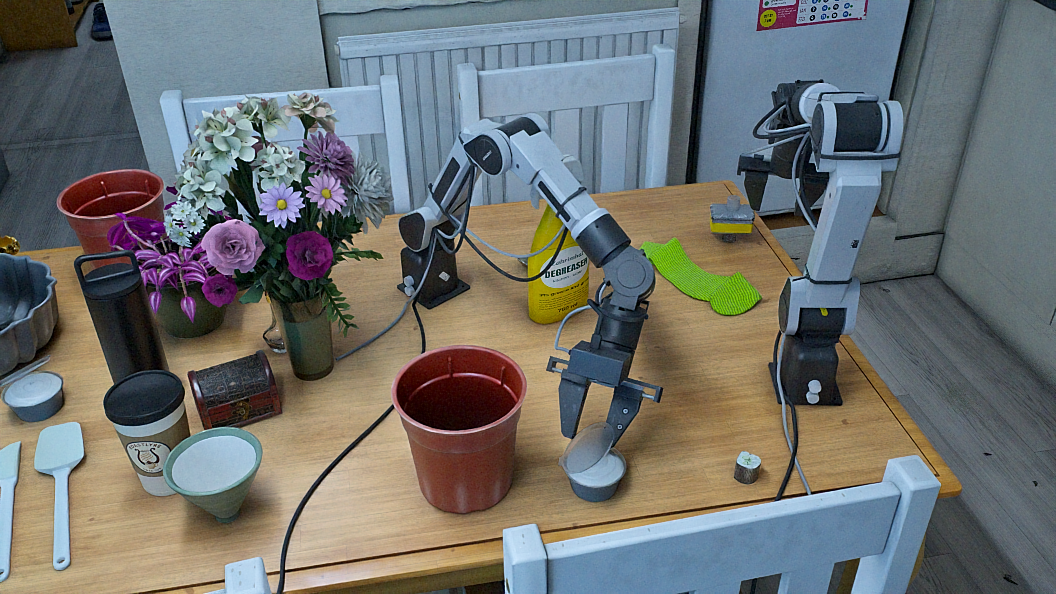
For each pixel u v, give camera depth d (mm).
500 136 1284
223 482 1221
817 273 1259
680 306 1572
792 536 917
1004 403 2483
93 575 1150
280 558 1163
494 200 2417
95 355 1496
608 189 1975
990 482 2260
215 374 1330
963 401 2491
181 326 1497
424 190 2362
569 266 1491
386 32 2232
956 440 2375
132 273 1260
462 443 1122
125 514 1227
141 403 1180
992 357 2635
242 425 1353
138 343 1280
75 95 4227
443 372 1245
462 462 1149
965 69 2593
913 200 2809
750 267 1662
